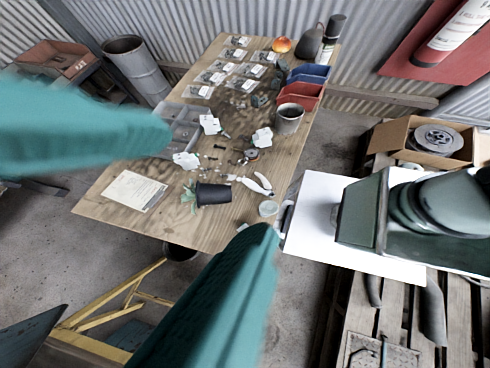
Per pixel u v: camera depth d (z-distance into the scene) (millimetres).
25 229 1381
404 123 1144
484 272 258
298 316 1080
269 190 516
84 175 1556
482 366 758
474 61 987
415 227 288
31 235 1359
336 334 911
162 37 1440
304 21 1088
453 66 1036
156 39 1473
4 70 1208
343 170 1461
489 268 260
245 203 522
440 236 281
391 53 1125
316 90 627
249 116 657
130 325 1046
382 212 305
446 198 242
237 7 1103
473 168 239
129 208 528
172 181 562
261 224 81
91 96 1747
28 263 1277
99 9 1345
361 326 826
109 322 1111
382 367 755
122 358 550
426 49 893
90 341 583
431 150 1048
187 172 573
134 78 1458
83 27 1531
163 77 1594
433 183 259
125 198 541
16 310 1161
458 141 1060
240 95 703
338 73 1352
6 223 1408
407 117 1153
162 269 1221
